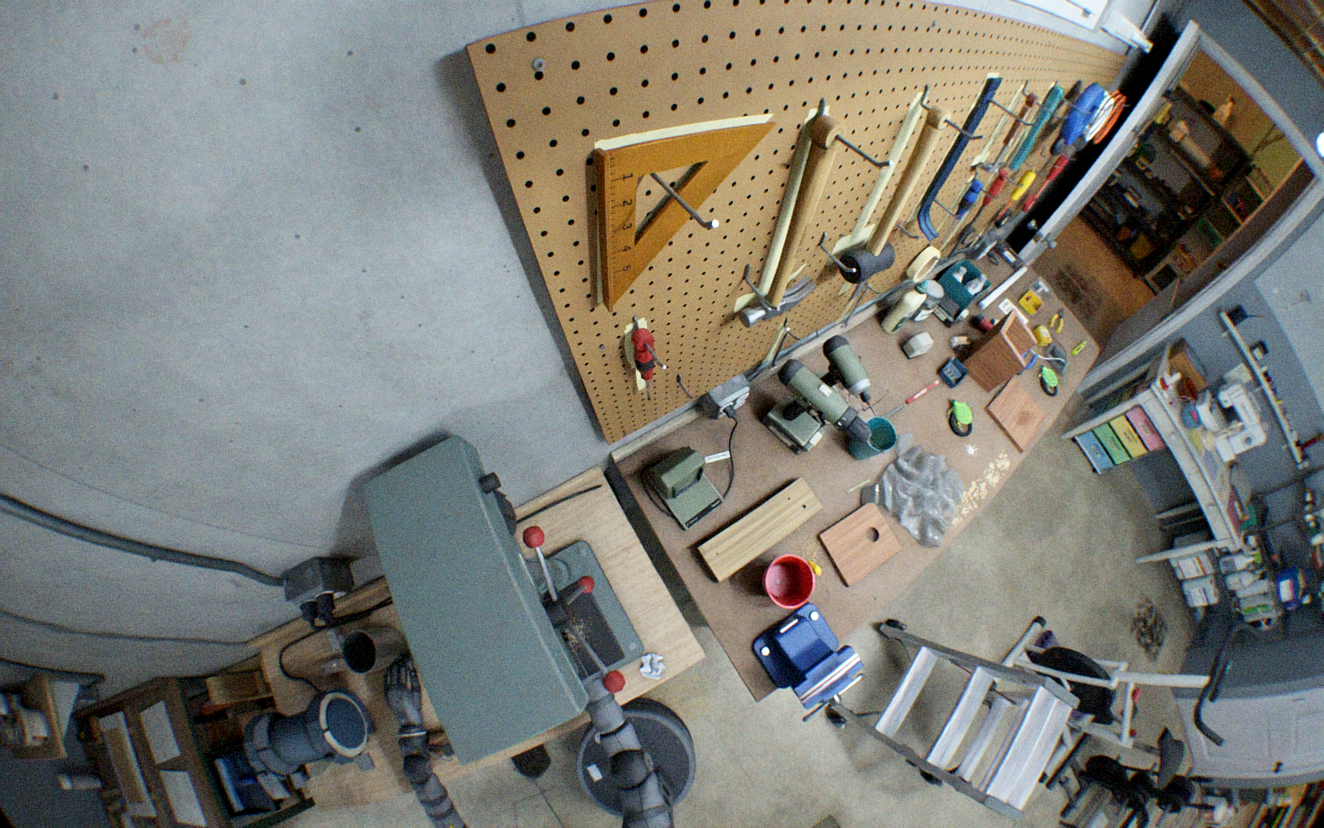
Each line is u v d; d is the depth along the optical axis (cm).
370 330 31.9
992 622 147.4
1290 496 65.2
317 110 16.8
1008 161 73.7
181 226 15.4
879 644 148.0
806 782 122.1
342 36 14.6
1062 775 99.4
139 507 25.1
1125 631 132.5
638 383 65.7
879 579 82.9
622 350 54.5
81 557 20.5
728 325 66.0
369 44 15.8
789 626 73.9
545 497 92.3
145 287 15.6
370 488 43.0
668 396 77.8
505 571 39.5
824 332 109.6
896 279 98.6
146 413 20.7
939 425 100.2
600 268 39.1
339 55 15.3
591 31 20.3
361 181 22.0
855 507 90.9
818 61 29.9
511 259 35.1
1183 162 173.8
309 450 38.0
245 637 67.4
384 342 33.9
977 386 105.7
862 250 61.2
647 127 28.5
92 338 13.8
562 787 122.2
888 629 141.8
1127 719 74.6
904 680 117.8
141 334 17.1
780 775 124.4
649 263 40.0
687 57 24.8
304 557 55.2
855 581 81.6
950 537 86.4
